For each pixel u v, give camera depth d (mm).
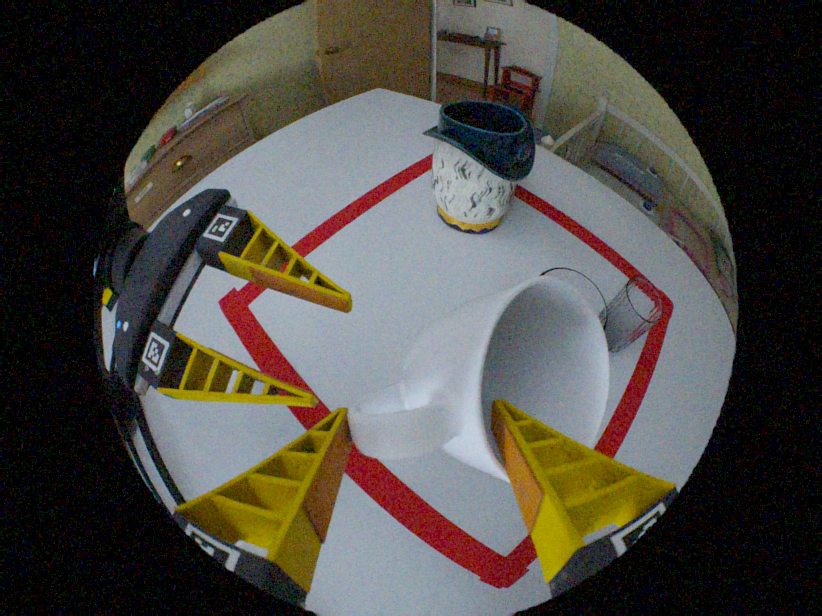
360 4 872
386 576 226
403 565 235
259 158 616
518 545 242
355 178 542
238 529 52
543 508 56
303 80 1246
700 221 1004
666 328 373
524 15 1530
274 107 1248
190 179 835
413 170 551
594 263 437
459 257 440
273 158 608
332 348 371
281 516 52
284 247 152
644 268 435
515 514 264
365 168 559
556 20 715
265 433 313
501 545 244
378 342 375
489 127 397
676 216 954
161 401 318
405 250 447
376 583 219
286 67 1093
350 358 364
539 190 527
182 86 547
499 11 1667
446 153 357
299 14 769
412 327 385
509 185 380
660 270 434
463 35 2186
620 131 1103
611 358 355
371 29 1116
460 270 428
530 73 2150
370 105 739
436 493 283
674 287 415
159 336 114
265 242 163
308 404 126
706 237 916
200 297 412
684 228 917
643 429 298
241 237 160
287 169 575
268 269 144
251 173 582
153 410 308
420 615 184
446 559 239
